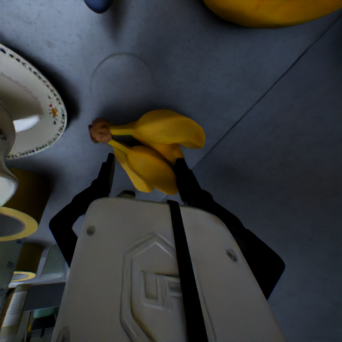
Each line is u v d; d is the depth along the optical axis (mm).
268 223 130
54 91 108
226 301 53
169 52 120
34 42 104
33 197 172
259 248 82
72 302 55
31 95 120
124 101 142
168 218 81
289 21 91
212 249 68
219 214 99
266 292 67
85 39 107
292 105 133
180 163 139
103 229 77
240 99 157
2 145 75
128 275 60
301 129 124
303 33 123
